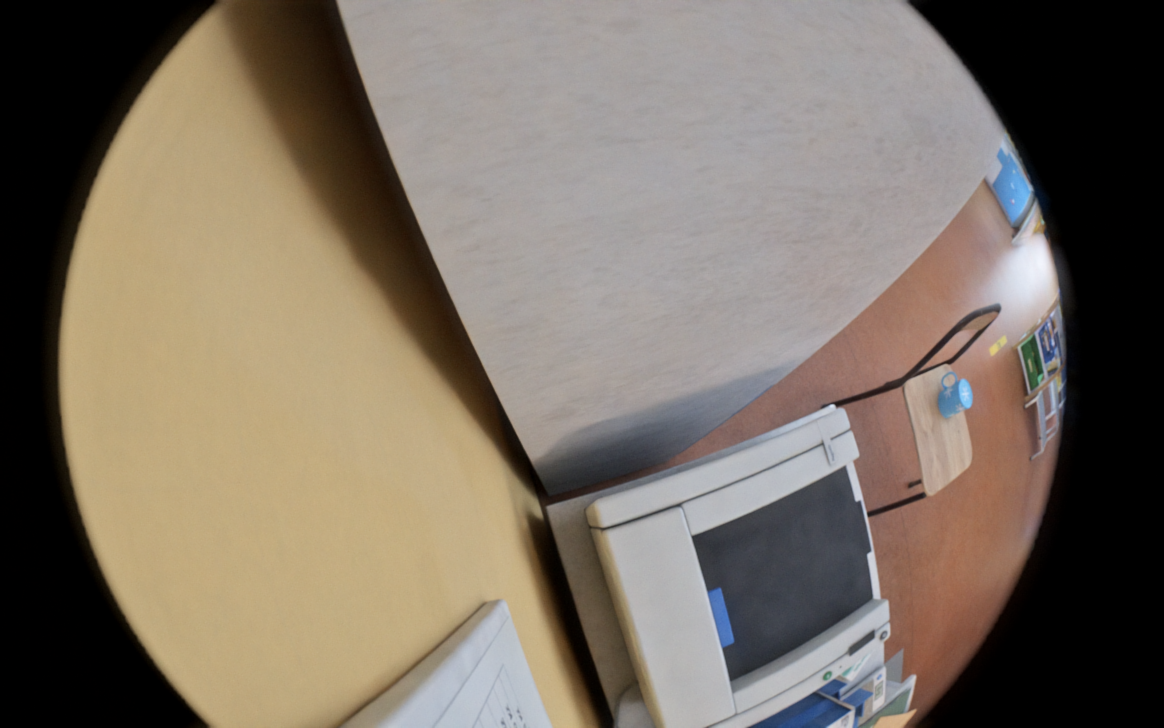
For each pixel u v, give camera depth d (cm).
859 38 8.5
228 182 7.1
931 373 105.2
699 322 30.9
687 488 47.4
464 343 52.8
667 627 41.9
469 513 27.2
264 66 8.1
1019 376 150.8
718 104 12.1
